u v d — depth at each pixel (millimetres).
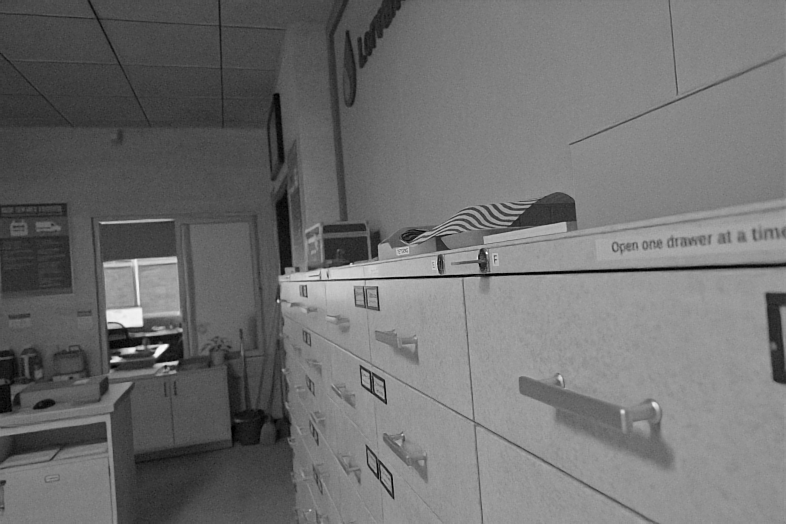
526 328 456
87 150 4540
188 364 4684
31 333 4364
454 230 671
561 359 411
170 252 7937
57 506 2508
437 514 699
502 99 1270
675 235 298
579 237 380
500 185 1307
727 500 278
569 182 1048
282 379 4938
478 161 1409
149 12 2735
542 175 1134
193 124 4683
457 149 1528
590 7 955
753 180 284
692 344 293
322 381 1544
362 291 1005
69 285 4450
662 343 313
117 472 2656
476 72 1385
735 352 268
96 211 4541
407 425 797
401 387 812
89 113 4188
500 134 1290
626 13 874
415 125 1837
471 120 1431
